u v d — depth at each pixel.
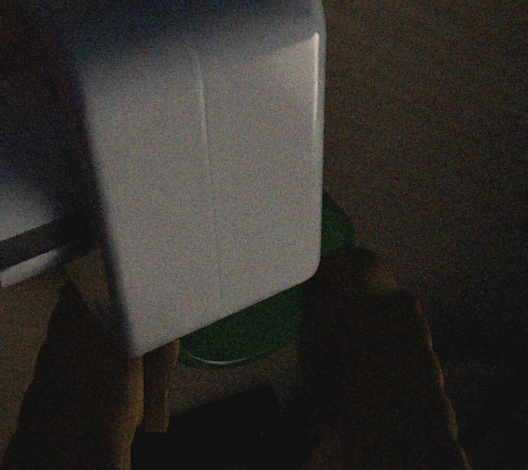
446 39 0.365
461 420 0.537
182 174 0.160
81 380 0.228
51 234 0.165
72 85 0.141
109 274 0.168
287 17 0.153
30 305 0.341
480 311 0.514
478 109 0.402
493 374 0.520
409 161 0.400
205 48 0.148
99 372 0.233
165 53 0.145
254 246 0.181
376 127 0.376
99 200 0.155
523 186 0.458
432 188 0.421
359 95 0.359
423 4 0.347
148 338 0.182
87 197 0.157
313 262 0.194
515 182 0.452
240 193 0.170
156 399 0.258
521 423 0.584
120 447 0.211
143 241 0.165
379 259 0.276
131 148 0.151
